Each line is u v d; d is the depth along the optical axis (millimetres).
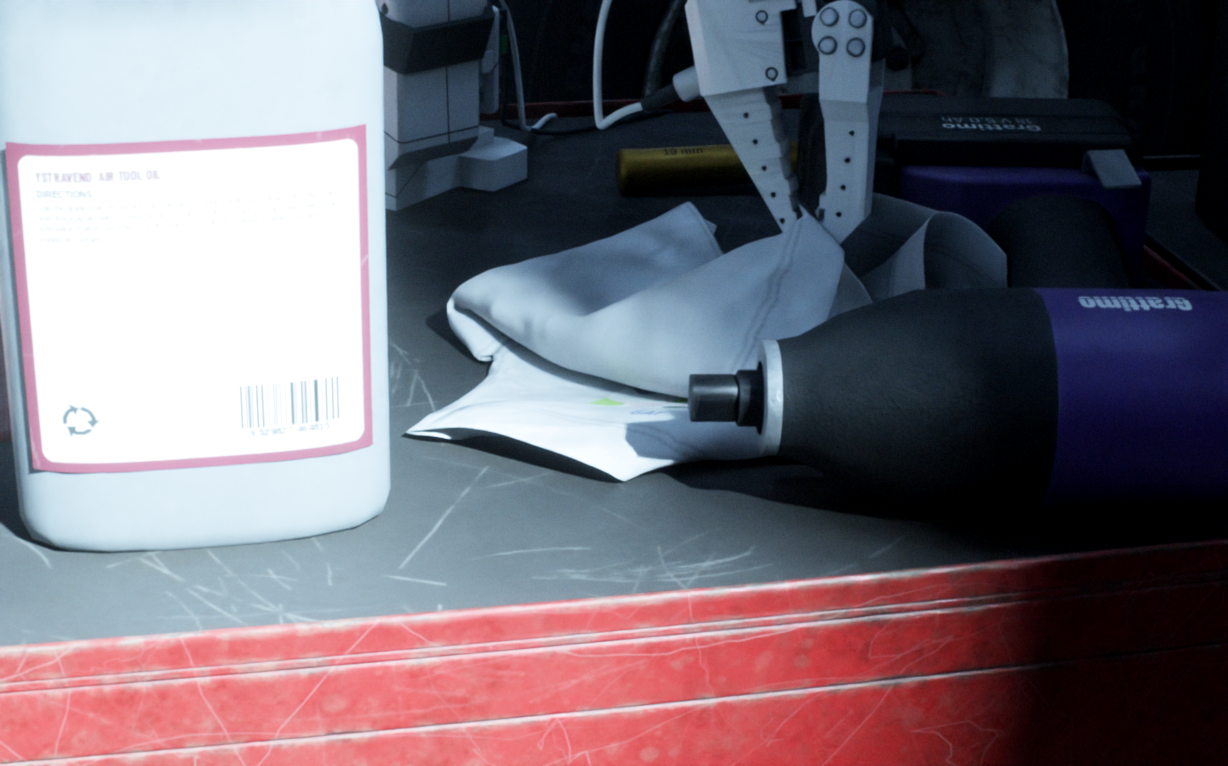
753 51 748
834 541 670
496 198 977
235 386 633
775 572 650
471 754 627
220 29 591
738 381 674
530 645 617
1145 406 650
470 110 941
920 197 823
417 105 919
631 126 1090
